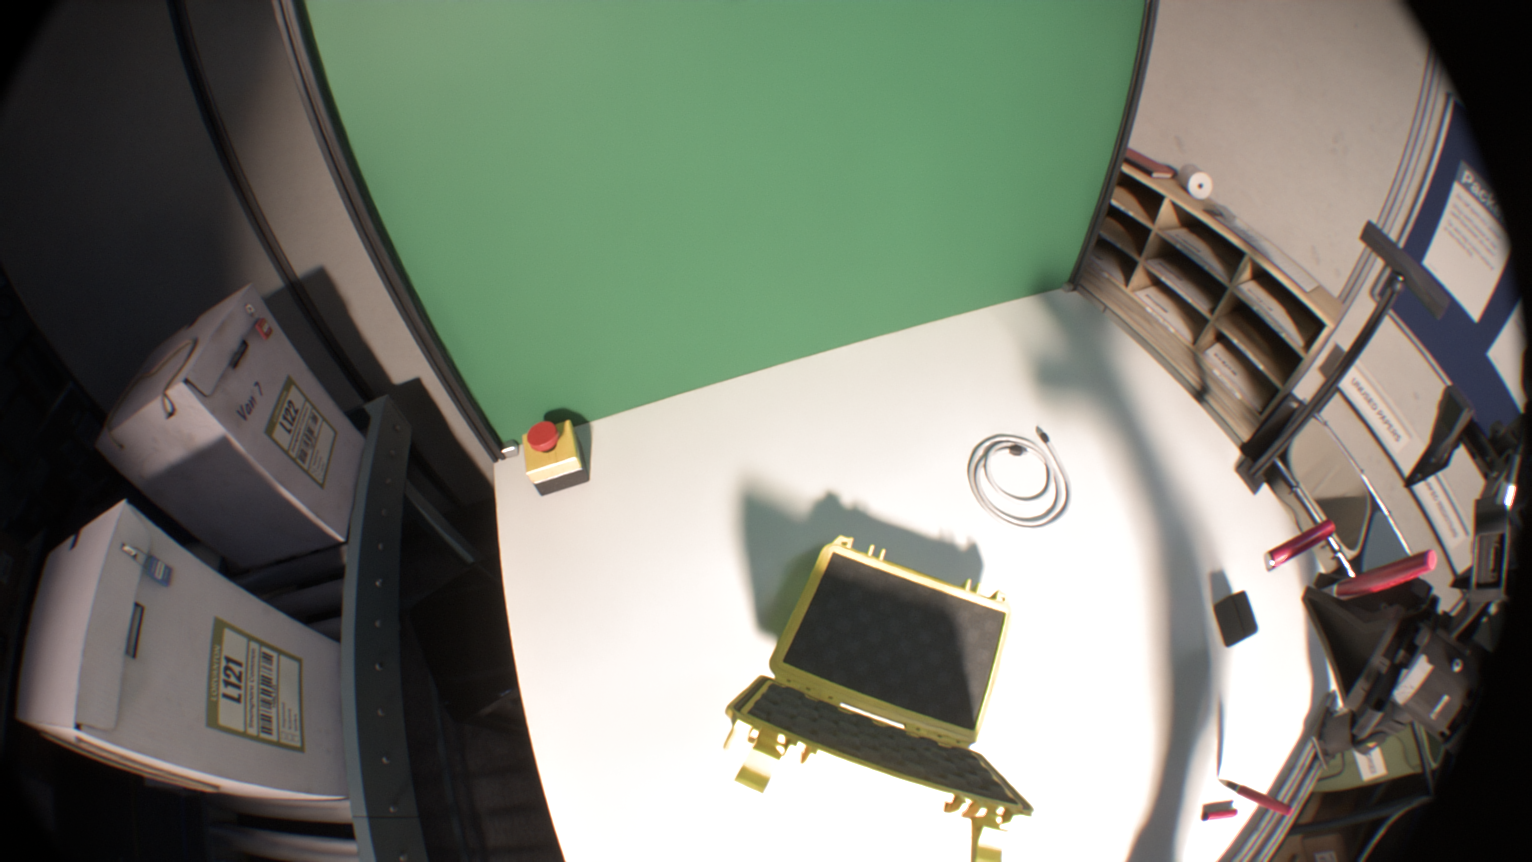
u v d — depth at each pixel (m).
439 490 1.370
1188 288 0.768
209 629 0.288
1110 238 0.932
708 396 0.683
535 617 0.477
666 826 0.330
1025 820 0.165
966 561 0.488
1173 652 0.361
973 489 0.543
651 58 0.351
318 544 0.636
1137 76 0.462
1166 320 0.847
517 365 0.550
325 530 0.621
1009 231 0.670
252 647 0.347
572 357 0.574
